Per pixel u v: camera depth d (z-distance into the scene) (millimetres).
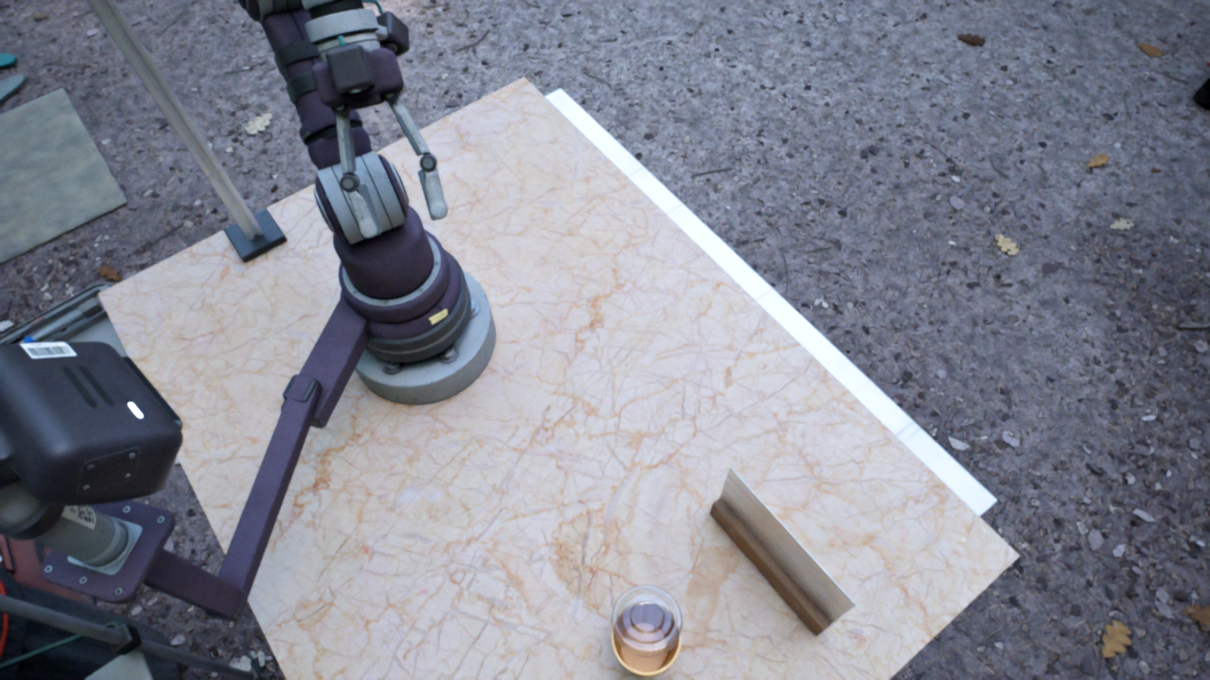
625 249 962
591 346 890
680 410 846
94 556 451
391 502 799
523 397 858
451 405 855
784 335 893
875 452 816
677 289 929
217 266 961
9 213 2059
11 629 1048
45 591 1277
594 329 902
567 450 824
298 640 730
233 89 2297
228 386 873
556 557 766
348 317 768
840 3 2443
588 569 759
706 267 945
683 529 778
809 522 779
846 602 633
